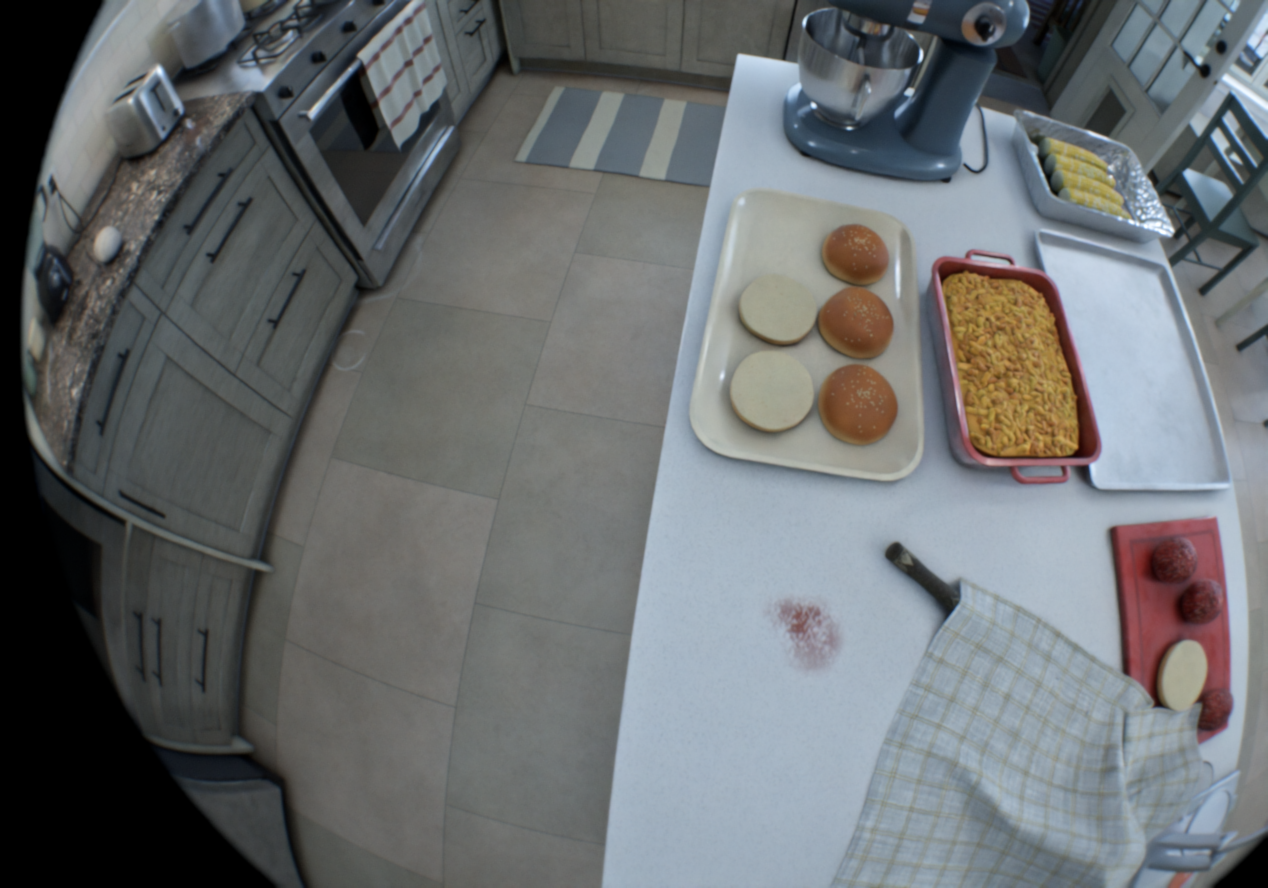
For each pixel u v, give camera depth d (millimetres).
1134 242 906
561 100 2245
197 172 744
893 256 776
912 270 748
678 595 515
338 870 665
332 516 1259
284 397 1225
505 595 1251
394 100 1344
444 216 1844
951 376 624
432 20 1613
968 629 514
